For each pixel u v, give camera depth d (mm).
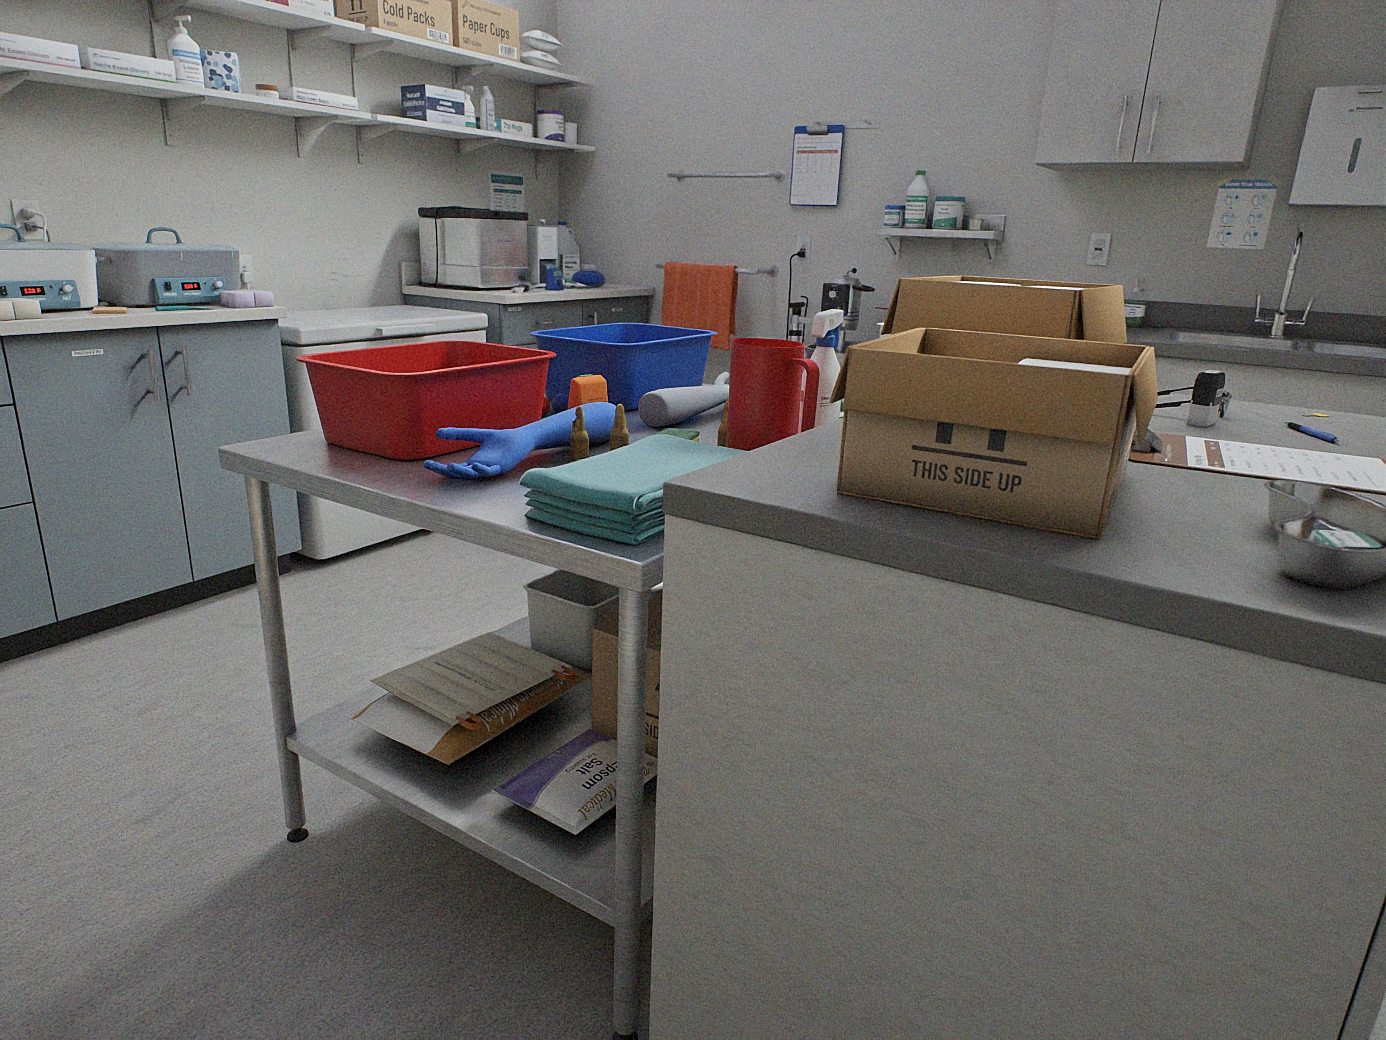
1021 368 856
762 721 1018
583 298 3951
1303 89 2859
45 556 2388
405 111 3605
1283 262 2994
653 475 1211
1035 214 3377
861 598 911
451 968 1486
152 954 1492
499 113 4151
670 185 4210
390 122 3395
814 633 952
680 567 1031
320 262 3542
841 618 929
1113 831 824
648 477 1200
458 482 1373
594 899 1316
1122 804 814
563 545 1133
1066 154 2987
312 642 2605
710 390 1895
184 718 2189
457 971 1481
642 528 1141
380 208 3721
